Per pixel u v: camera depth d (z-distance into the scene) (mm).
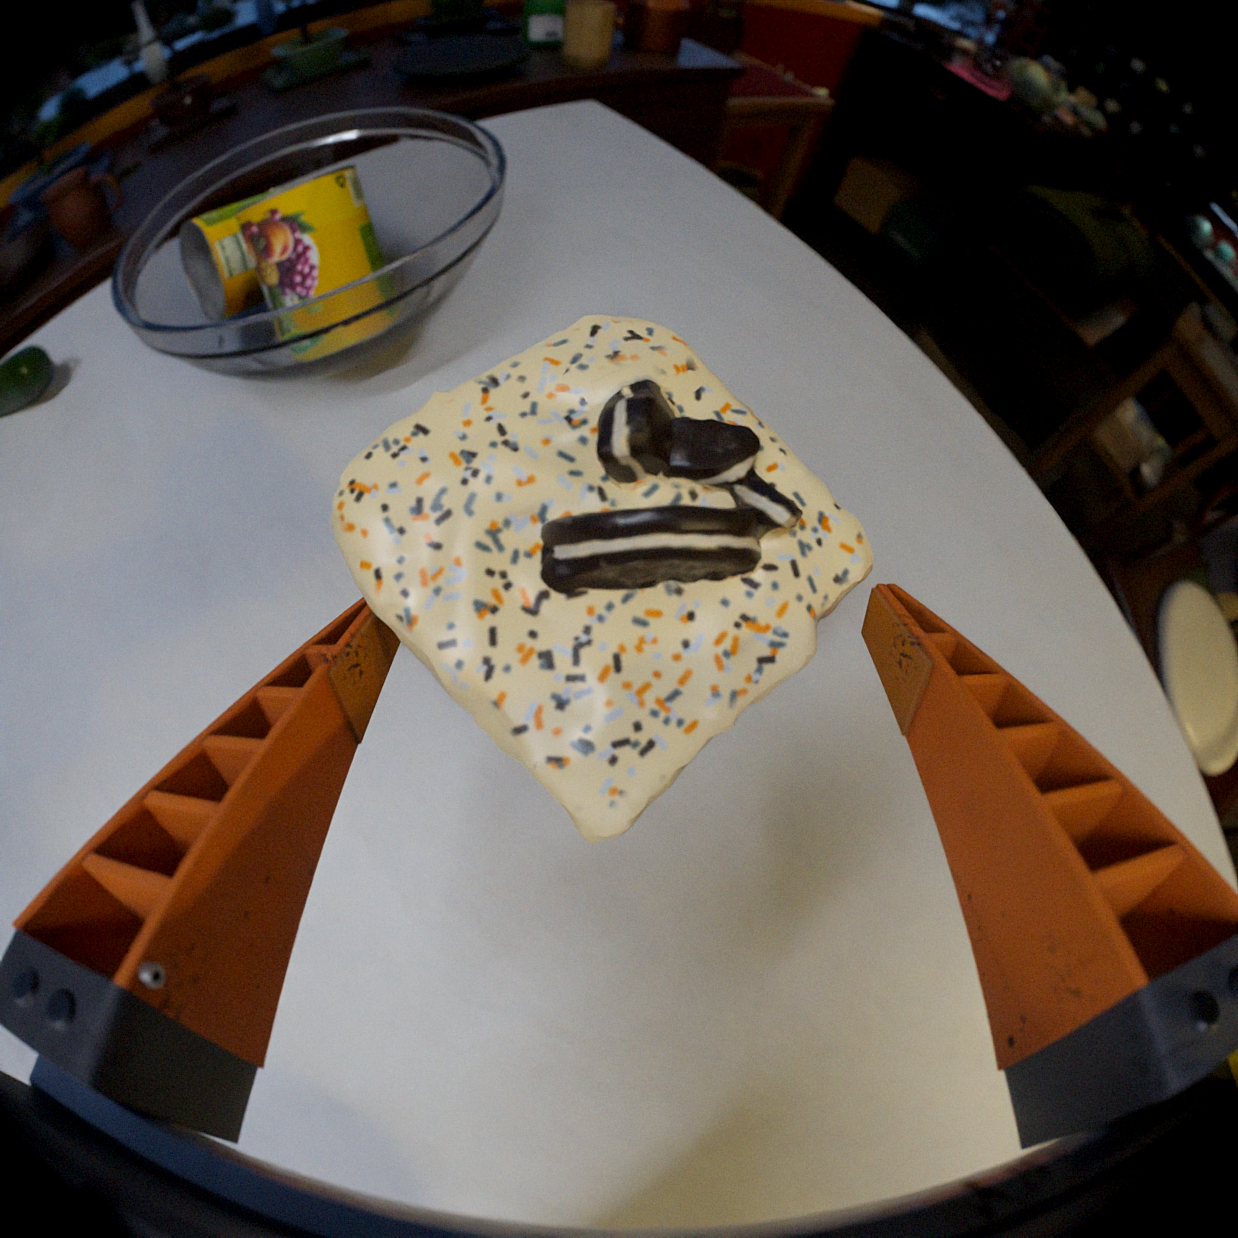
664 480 96
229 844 57
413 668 279
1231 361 841
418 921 239
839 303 409
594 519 85
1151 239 1241
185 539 288
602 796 90
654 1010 235
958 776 71
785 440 350
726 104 724
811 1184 200
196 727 255
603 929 247
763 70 868
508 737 93
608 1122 212
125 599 271
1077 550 356
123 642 263
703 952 247
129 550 281
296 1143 186
